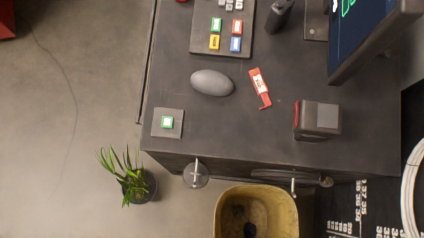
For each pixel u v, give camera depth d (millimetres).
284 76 985
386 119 964
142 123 1031
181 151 943
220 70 987
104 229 1938
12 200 1964
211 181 1993
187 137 950
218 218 1565
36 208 1957
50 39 2148
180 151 943
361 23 627
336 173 1053
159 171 2001
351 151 947
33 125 2046
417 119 1054
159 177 1995
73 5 2192
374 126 960
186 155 958
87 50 2136
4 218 1945
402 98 1151
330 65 778
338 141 952
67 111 2063
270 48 1001
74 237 1929
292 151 945
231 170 1293
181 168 1424
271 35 1009
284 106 969
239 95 974
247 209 1930
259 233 1907
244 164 1066
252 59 994
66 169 1999
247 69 988
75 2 2196
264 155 943
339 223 1575
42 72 2108
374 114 967
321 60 995
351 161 942
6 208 1955
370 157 944
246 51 982
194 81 950
